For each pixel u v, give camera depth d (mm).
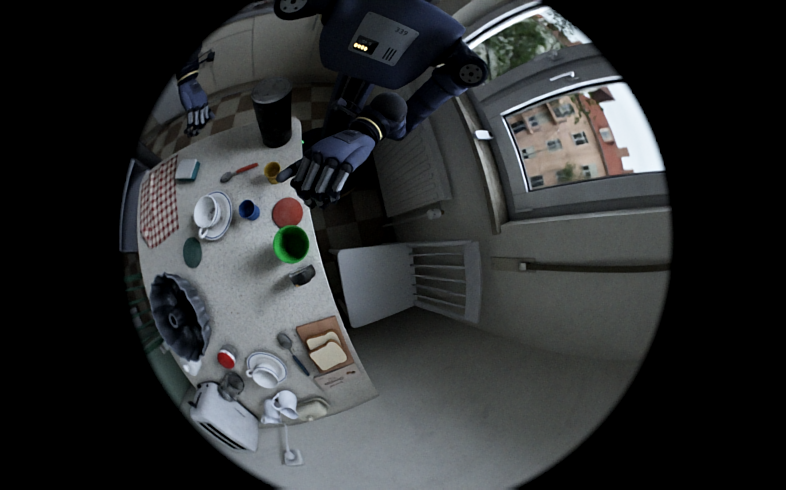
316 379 364
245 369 249
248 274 314
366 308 789
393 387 525
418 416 353
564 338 342
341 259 739
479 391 391
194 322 169
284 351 339
